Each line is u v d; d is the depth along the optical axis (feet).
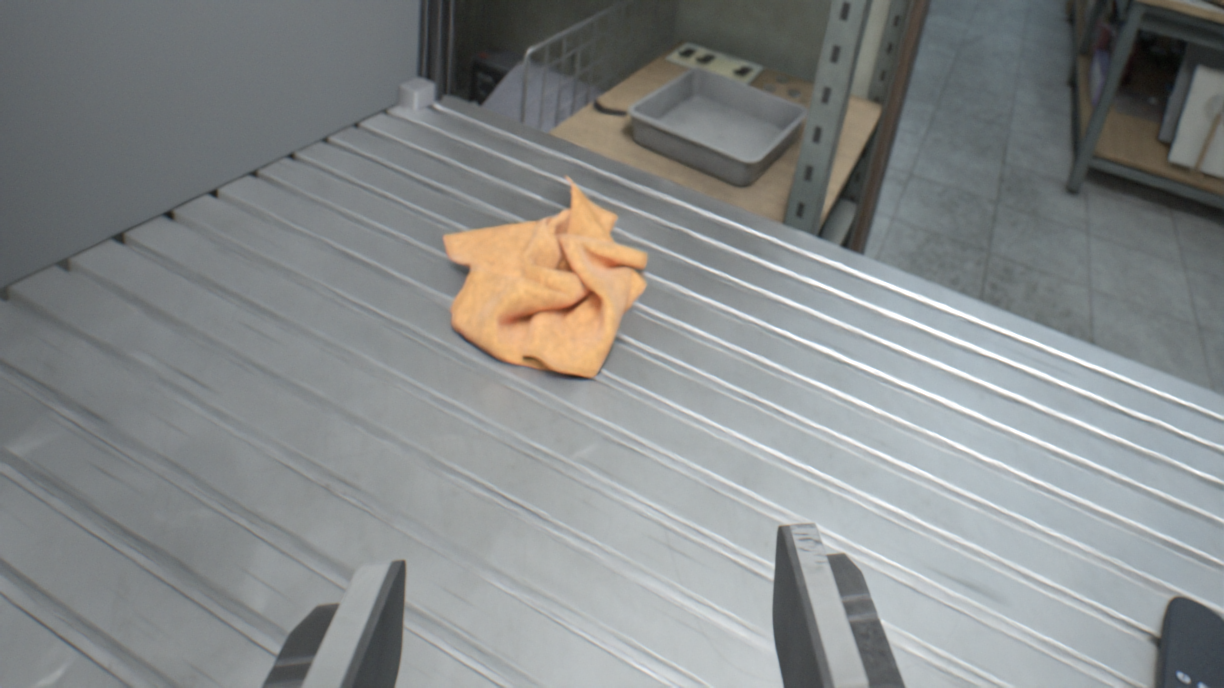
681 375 2.068
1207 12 8.089
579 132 3.496
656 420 1.926
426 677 1.360
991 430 2.132
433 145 2.804
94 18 1.939
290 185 2.467
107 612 1.359
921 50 12.507
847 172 3.621
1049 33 14.569
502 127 2.997
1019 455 2.038
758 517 1.745
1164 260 8.222
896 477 1.907
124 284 1.998
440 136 2.903
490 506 1.654
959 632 1.600
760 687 1.442
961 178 8.995
